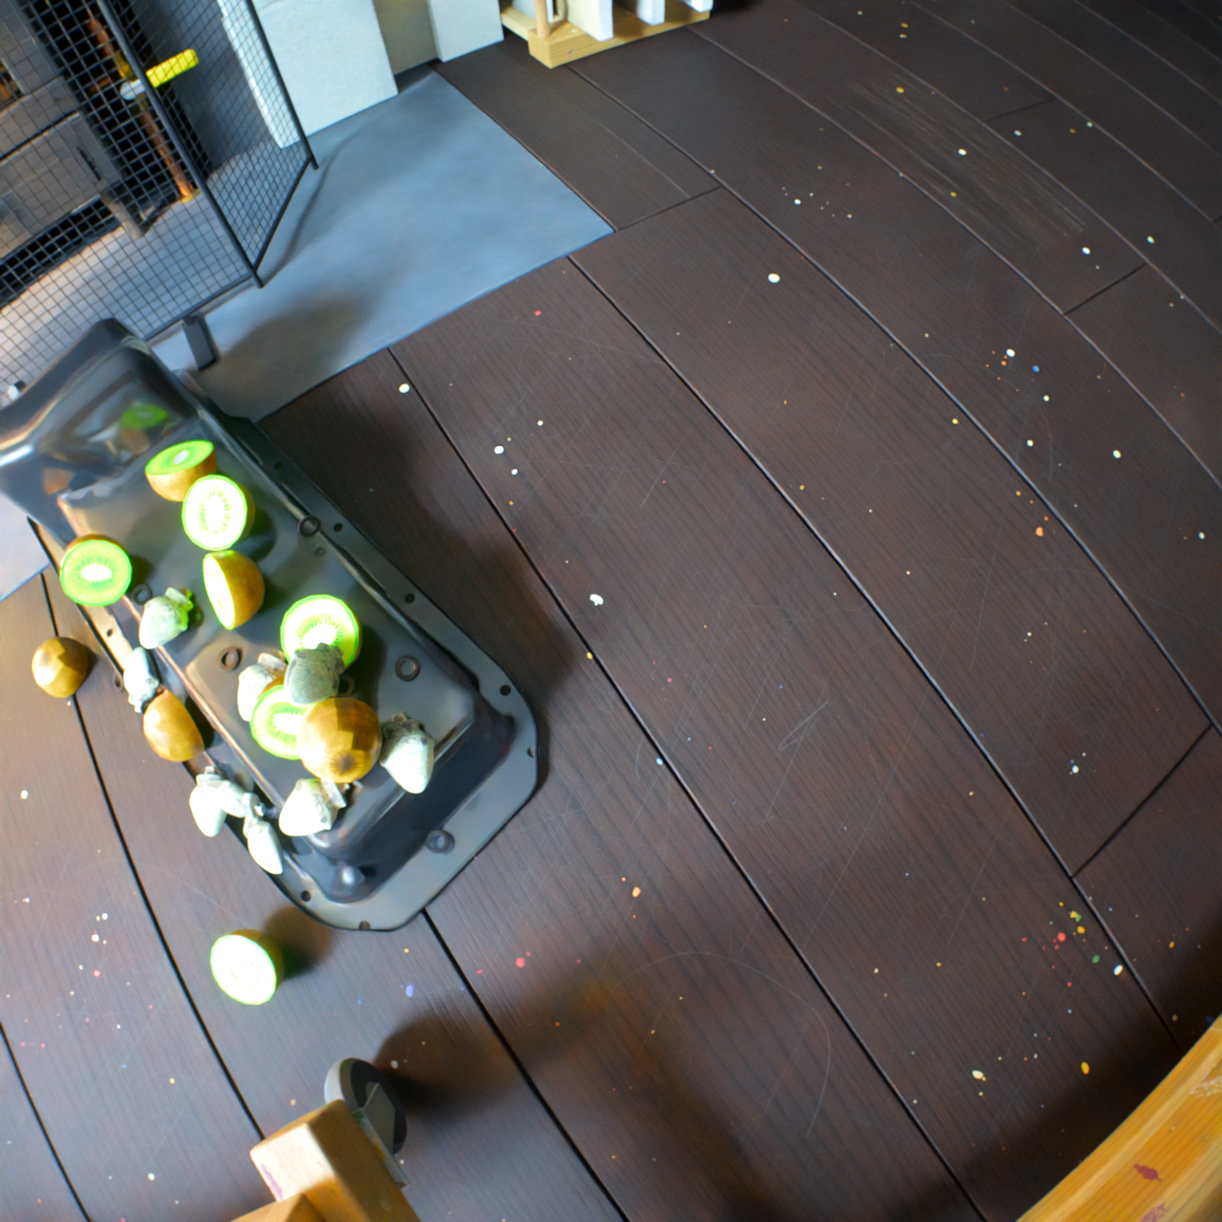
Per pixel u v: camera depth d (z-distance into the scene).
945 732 0.529
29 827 0.527
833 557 0.588
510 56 0.867
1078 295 0.679
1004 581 0.569
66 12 0.702
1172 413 0.623
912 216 0.722
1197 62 0.903
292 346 0.687
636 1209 0.420
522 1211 0.422
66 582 0.462
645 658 0.560
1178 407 0.626
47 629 0.592
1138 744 0.514
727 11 0.899
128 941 0.494
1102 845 0.494
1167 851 0.482
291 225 0.757
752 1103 0.444
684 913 0.494
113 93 0.851
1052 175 0.754
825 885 0.495
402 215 0.748
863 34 0.874
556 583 0.584
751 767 0.528
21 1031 0.465
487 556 0.595
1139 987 0.453
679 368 0.653
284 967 0.471
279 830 0.501
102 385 0.480
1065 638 0.549
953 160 0.760
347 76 0.779
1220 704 0.519
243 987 0.456
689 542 0.592
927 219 0.720
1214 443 0.610
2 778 0.543
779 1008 0.467
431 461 0.629
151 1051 0.463
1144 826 0.490
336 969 0.487
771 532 0.592
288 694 0.420
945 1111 0.431
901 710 0.536
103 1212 0.412
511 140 0.788
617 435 0.630
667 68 0.838
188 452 0.505
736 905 0.494
